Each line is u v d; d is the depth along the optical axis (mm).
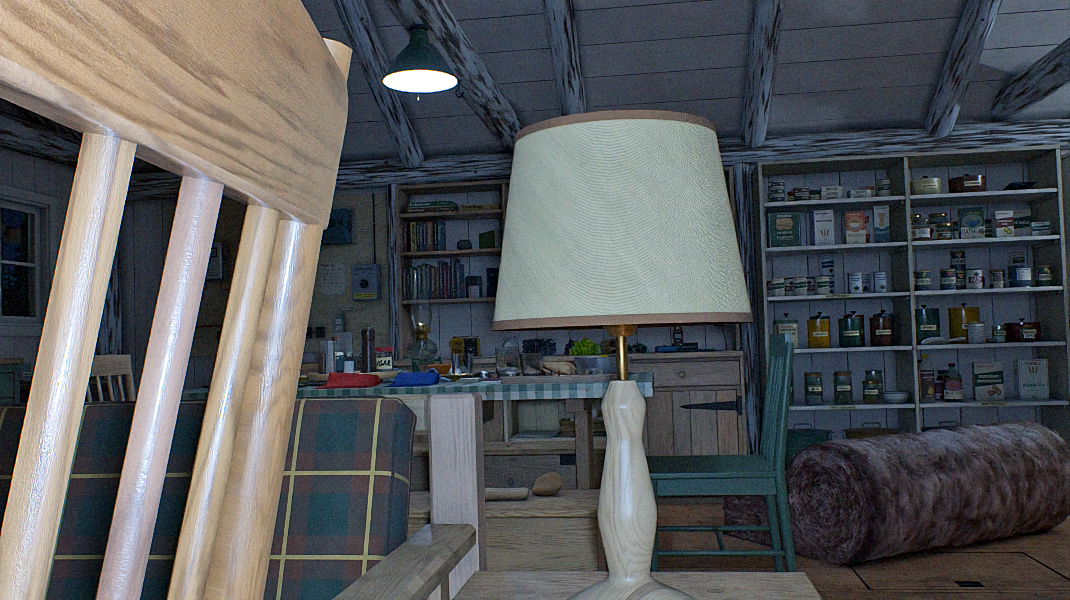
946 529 3477
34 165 5050
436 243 5184
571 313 825
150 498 319
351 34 4372
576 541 2279
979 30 4209
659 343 5176
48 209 5152
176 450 1255
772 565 3431
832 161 4746
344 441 1227
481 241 5224
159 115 263
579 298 825
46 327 252
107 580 315
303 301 441
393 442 1227
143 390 318
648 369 4783
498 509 2307
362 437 1226
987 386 4715
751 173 5107
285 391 438
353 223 5425
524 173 894
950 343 4840
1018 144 4845
